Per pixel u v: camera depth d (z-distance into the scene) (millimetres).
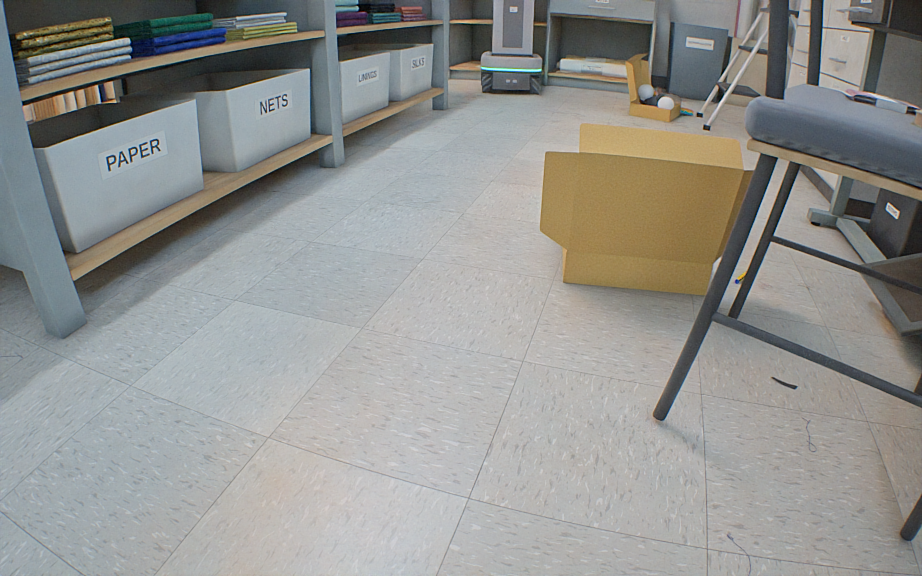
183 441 713
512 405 802
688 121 2817
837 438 707
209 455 693
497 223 1420
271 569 546
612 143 942
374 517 619
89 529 561
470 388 837
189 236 1356
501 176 1781
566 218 1052
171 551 551
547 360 900
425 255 1248
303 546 577
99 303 1046
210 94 1319
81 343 913
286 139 1634
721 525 593
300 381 844
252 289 1105
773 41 476
